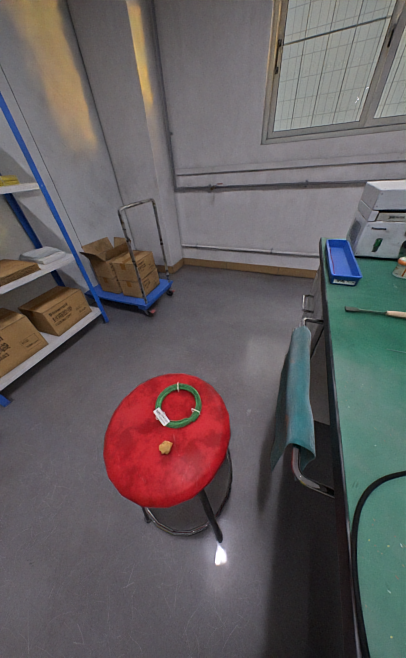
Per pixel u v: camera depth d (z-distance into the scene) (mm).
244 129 1663
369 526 190
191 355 1436
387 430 253
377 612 155
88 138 1723
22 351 1286
